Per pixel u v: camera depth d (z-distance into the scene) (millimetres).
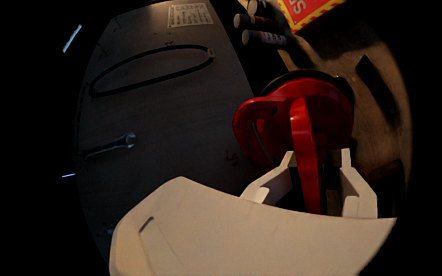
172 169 303
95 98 281
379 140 178
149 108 318
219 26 435
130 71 324
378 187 153
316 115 90
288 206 450
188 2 457
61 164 269
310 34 285
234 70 393
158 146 306
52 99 229
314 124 97
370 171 193
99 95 251
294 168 65
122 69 319
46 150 214
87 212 210
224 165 330
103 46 314
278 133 119
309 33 286
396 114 117
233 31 582
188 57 372
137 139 297
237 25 366
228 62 395
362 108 216
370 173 188
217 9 623
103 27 407
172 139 317
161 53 357
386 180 131
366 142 220
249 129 109
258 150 124
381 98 151
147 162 293
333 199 351
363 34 124
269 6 361
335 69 261
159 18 394
